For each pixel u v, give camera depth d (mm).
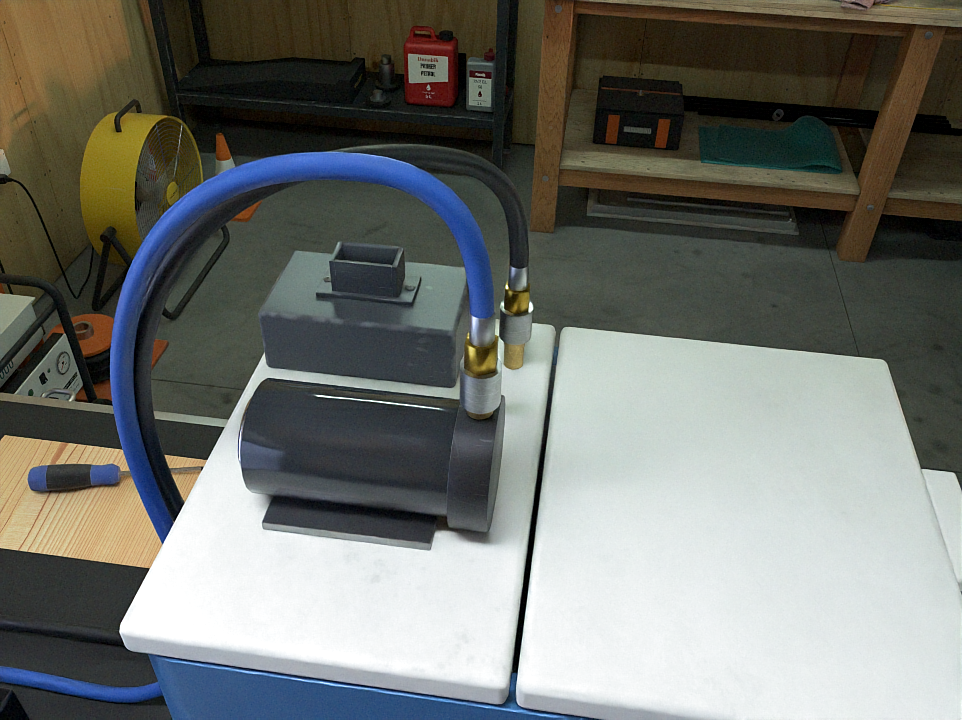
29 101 2792
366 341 669
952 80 3496
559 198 3572
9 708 686
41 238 2932
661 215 3429
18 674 862
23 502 1054
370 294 680
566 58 2941
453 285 699
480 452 532
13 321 2085
